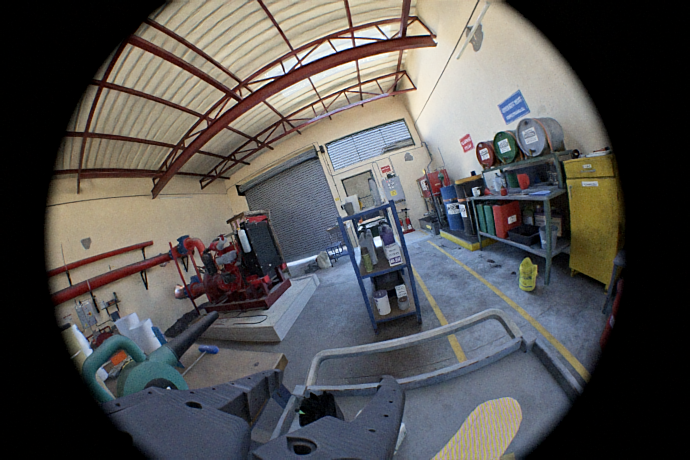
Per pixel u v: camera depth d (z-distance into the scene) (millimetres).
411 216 5002
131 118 1246
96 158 1113
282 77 1927
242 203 6005
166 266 3118
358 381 987
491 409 105
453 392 170
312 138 5093
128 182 2278
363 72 3020
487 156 1603
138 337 350
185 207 4065
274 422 728
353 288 2624
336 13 1284
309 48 1982
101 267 1458
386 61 2735
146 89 1046
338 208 5380
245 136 3897
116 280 1673
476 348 823
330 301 2441
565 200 813
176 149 2706
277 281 2959
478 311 1131
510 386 118
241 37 1251
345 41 1984
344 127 4844
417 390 205
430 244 3251
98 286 1225
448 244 2853
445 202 3011
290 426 188
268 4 858
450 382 190
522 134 898
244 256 2266
